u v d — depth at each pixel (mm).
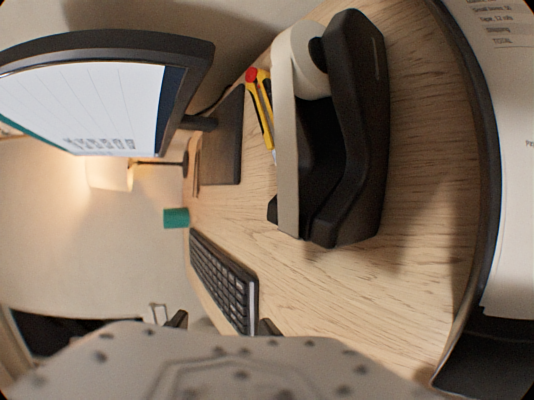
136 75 121
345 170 113
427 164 93
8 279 293
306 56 91
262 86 223
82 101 135
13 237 358
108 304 635
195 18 201
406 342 91
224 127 350
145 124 248
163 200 808
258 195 266
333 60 86
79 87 108
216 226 420
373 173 102
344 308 144
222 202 386
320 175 128
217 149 380
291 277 206
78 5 84
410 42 85
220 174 362
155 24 193
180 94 171
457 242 75
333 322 152
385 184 114
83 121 187
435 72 76
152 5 153
